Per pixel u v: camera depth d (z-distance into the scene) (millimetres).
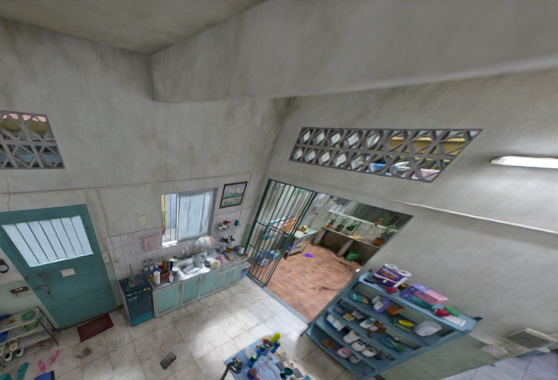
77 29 1368
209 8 970
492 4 515
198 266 3518
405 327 2211
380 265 2427
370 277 2430
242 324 3445
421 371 2435
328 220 5580
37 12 1201
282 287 4287
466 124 1758
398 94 1998
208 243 3355
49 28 1419
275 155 3139
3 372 2691
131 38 1416
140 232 2787
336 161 2558
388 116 2077
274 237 4714
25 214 1997
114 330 3231
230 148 2731
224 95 1198
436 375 2342
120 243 2731
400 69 635
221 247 3697
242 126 2629
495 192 1734
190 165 2570
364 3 668
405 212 2144
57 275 2569
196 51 1304
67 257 2485
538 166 1567
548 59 501
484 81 1663
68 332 3175
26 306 2623
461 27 549
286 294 4117
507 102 1614
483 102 1683
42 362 2783
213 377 2717
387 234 4514
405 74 630
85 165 1995
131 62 1745
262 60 962
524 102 1570
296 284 4391
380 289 2262
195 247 3615
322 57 776
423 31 592
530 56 494
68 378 2641
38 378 2634
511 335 1855
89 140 1897
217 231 3594
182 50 1414
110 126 1914
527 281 1741
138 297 2854
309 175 2797
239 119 2549
